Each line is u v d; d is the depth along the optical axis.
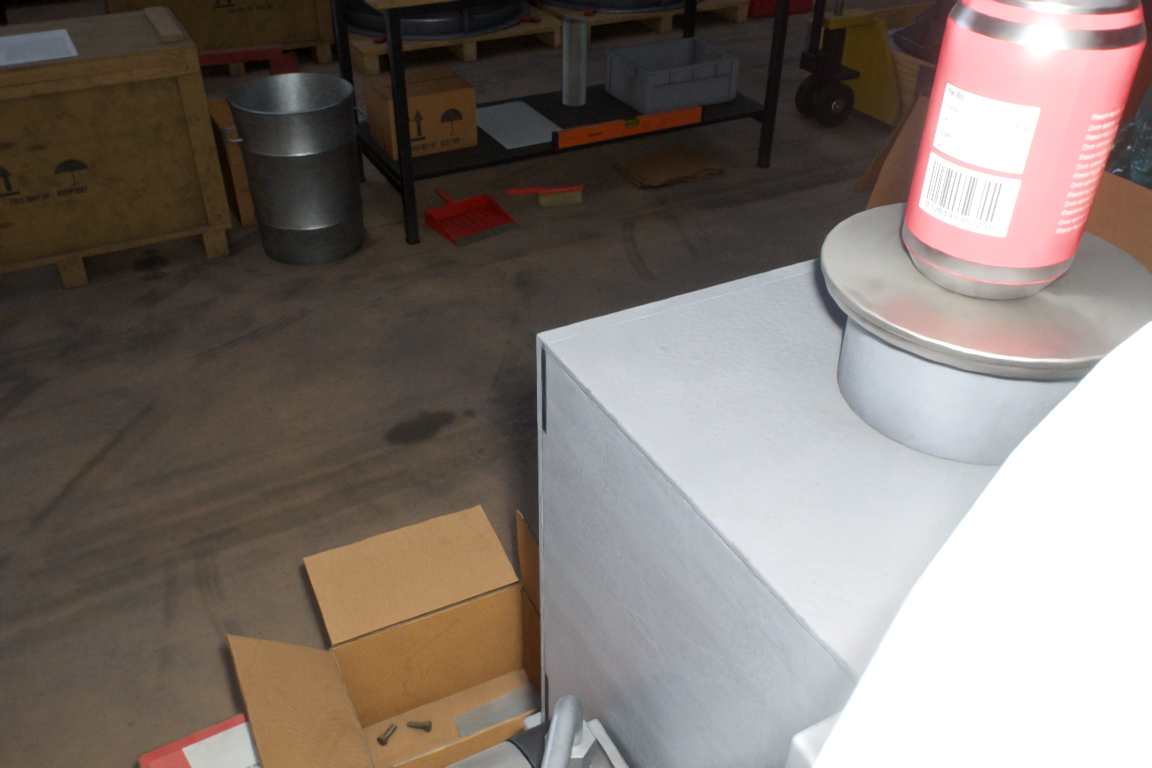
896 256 0.413
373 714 1.253
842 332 0.481
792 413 0.426
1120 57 0.325
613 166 3.764
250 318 2.827
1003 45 0.329
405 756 1.226
